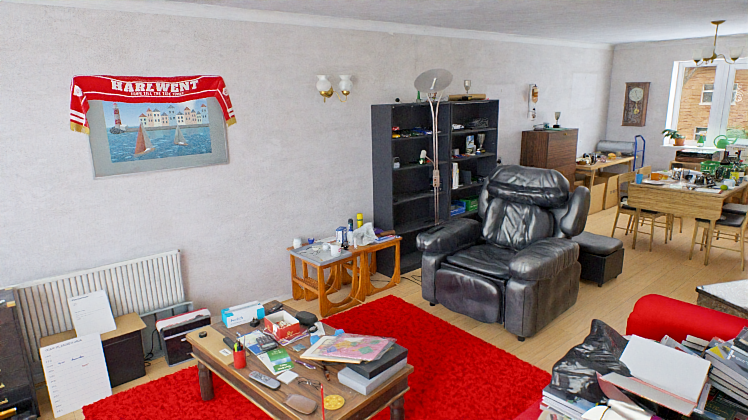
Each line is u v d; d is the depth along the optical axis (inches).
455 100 198.21
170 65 125.79
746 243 209.37
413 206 194.75
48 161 112.03
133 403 108.77
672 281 171.05
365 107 170.58
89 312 116.68
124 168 122.36
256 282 153.99
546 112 248.97
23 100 107.03
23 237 111.43
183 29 126.34
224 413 104.52
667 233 210.24
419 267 189.32
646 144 280.75
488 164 212.44
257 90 142.83
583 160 252.03
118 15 116.13
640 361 76.71
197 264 140.06
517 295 127.43
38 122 109.50
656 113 273.73
